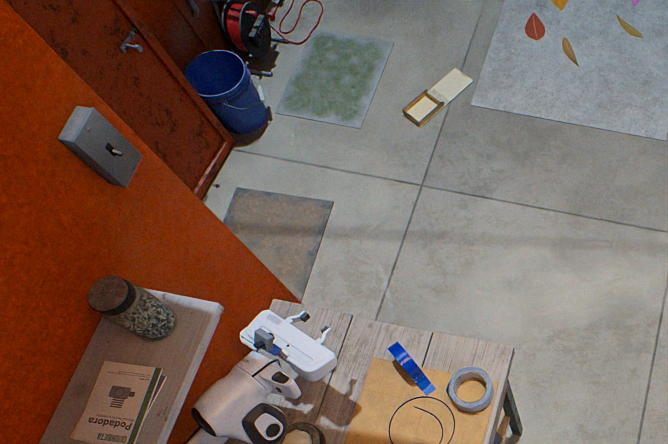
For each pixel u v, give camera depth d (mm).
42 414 1000
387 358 1536
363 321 1566
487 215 2650
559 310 2516
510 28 2972
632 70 2905
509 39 2951
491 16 2999
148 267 1157
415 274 2556
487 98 2839
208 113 2540
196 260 1281
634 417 2380
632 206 2677
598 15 3007
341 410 1492
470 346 1549
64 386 1030
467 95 2848
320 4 3003
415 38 2948
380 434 1471
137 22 2121
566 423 2368
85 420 1007
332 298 2515
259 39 2742
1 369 917
